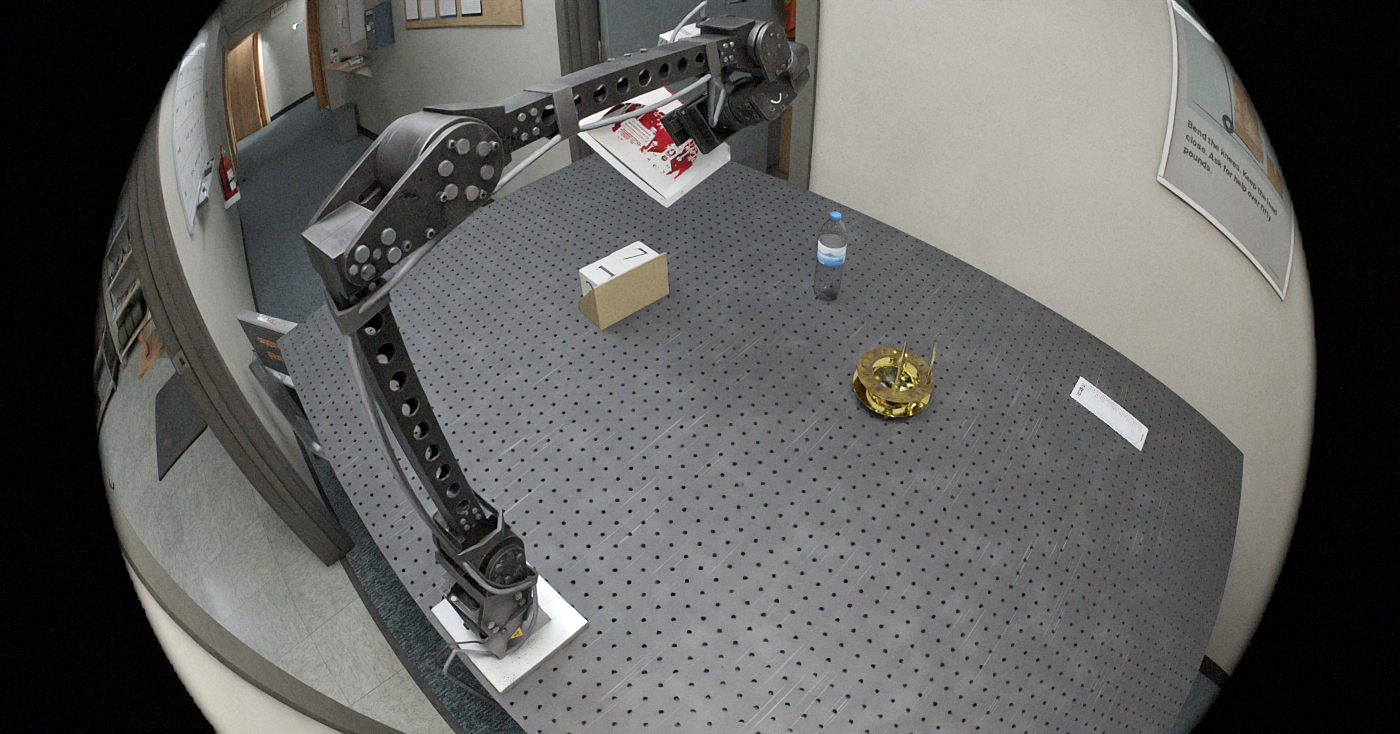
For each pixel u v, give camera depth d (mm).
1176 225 781
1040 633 610
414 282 1160
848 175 1378
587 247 1217
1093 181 903
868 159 1307
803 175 1462
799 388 933
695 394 927
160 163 616
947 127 1101
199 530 1521
